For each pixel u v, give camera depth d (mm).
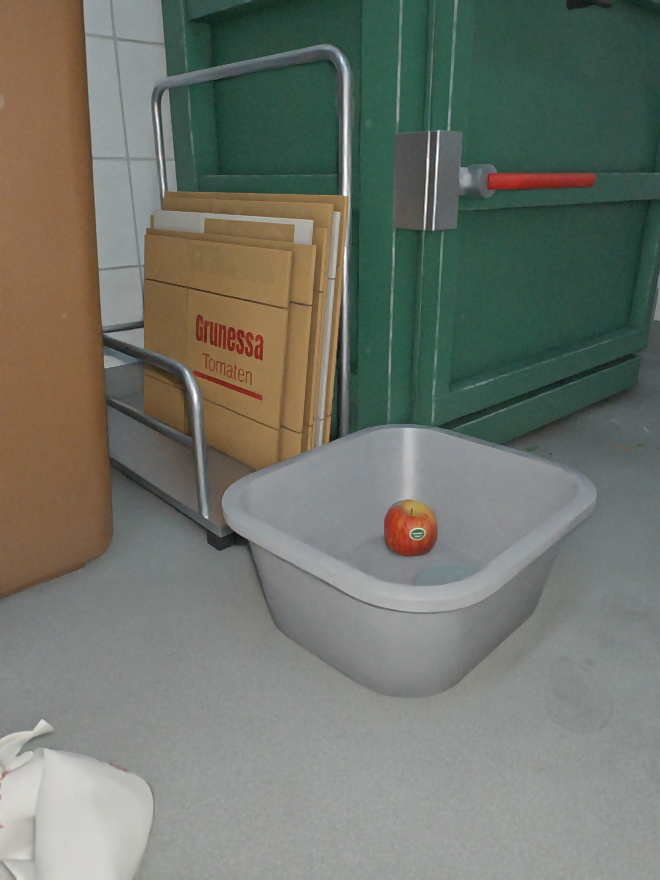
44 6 591
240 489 723
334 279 923
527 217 1104
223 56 1181
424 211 867
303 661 686
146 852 493
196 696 641
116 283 1323
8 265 645
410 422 1059
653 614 757
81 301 707
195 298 1081
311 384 945
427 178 851
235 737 594
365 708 625
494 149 997
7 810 463
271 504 769
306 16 1013
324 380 956
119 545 904
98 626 741
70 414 743
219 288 1026
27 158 624
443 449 880
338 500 851
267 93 1121
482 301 1084
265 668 677
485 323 1107
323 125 1044
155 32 1239
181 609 770
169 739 592
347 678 663
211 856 490
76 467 770
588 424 1334
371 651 612
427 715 617
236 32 1139
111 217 1279
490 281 1084
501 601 648
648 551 883
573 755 574
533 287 1176
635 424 1333
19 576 771
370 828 510
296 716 616
